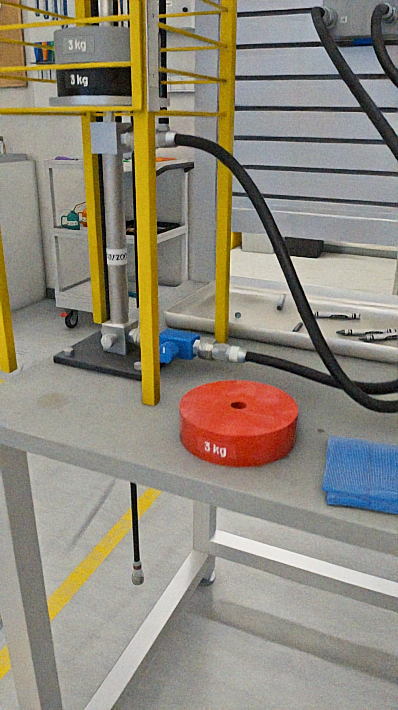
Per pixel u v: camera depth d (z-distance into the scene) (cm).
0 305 68.2
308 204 100.6
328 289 102.0
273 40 93.5
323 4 84.6
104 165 67.2
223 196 73.9
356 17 83.4
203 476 51.4
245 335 83.1
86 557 152.5
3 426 59.5
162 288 327.1
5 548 68.8
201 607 137.1
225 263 77.1
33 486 182.1
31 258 355.4
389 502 46.9
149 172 54.3
